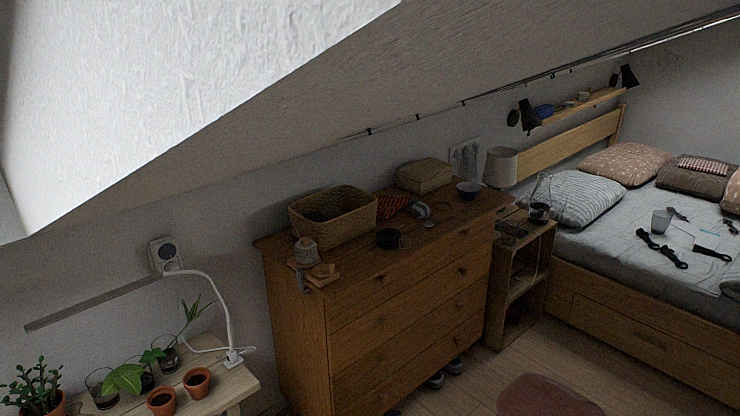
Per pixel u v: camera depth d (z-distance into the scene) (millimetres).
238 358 1548
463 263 1972
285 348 1847
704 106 3093
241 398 1440
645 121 3367
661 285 2157
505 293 2231
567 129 3072
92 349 1450
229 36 134
